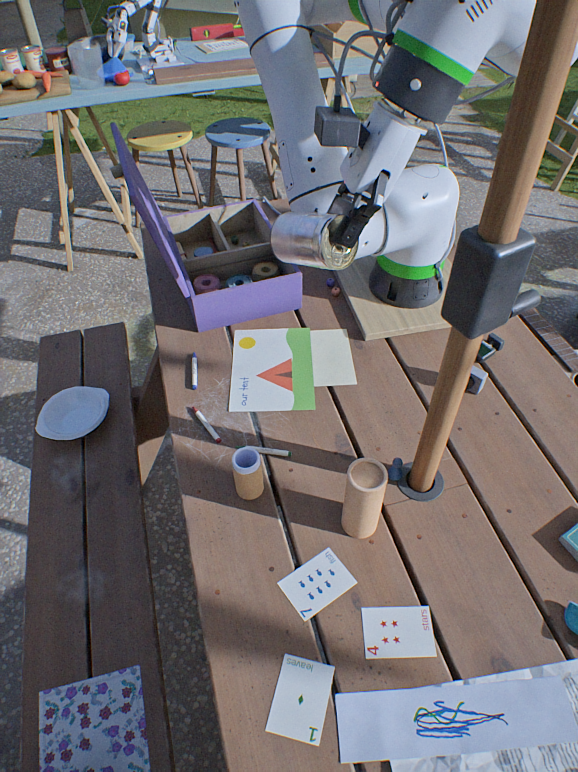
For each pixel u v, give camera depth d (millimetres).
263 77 847
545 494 787
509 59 606
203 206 2823
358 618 671
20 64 2026
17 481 1676
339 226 687
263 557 728
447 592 691
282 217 756
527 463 825
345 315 1068
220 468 827
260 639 655
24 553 1511
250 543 742
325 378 952
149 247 1243
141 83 1981
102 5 6267
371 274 1093
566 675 616
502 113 3698
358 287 1101
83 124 3642
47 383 1363
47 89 1863
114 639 937
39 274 2432
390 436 865
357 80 4157
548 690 605
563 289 2314
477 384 907
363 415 895
